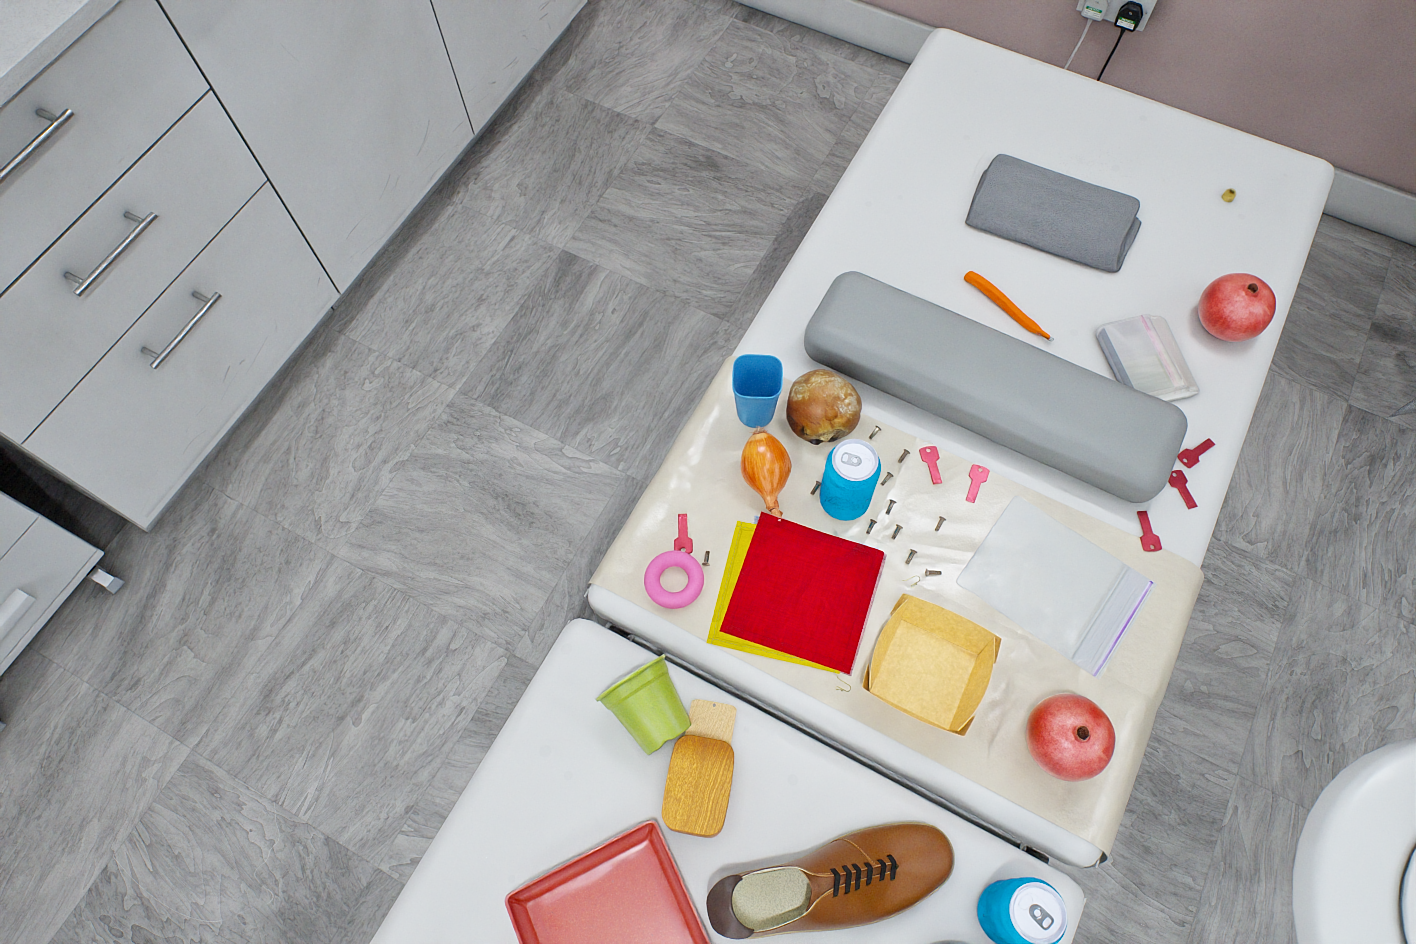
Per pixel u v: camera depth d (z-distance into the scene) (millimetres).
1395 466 1938
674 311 2125
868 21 2381
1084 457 1206
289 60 1642
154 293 1598
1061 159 1490
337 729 1750
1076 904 1049
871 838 1042
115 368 1593
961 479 1261
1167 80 2142
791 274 1409
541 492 1944
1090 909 1604
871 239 1431
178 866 1656
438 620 1834
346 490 1953
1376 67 1905
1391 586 1832
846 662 1157
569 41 2485
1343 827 515
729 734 1123
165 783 1715
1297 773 1690
